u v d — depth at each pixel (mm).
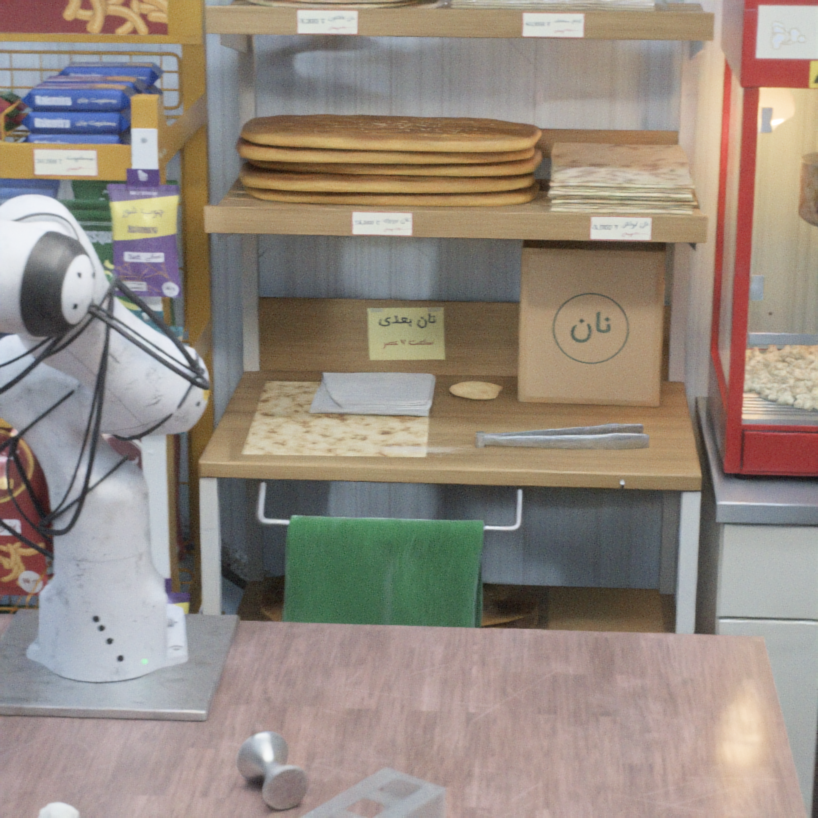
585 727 2373
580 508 3529
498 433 3085
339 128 3118
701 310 3416
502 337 3403
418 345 3417
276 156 3084
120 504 2411
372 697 2445
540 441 3071
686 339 3432
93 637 2444
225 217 3006
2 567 3201
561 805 2200
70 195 3435
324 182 3098
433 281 3434
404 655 2557
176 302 3475
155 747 2322
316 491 3554
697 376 3449
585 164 3117
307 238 3428
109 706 2389
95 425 2235
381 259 3429
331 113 3366
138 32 3152
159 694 2419
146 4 3135
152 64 3081
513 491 3529
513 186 3117
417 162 3074
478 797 2215
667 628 3369
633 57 3306
